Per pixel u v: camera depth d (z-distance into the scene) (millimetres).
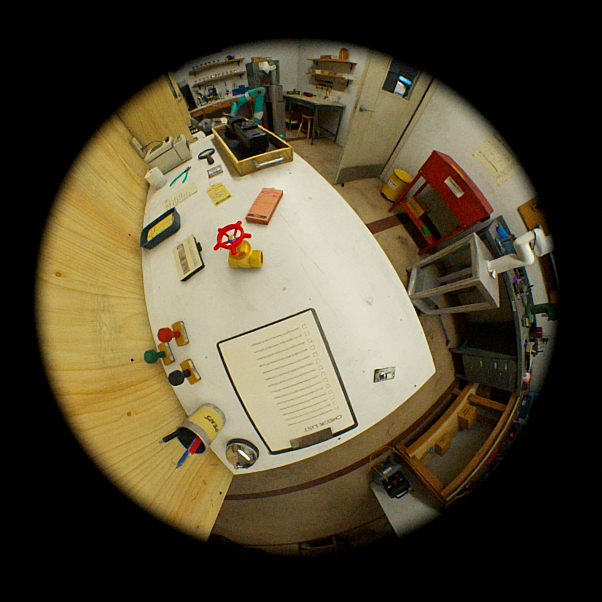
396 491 477
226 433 231
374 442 972
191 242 289
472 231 814
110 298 167
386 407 252
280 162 361
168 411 194
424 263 1042
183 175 364
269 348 268
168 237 310
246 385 253
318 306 290
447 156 546
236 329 276
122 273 215
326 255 310
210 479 145
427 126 529
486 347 724
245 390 251
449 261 1265
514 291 361
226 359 260
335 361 271
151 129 219
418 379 265
